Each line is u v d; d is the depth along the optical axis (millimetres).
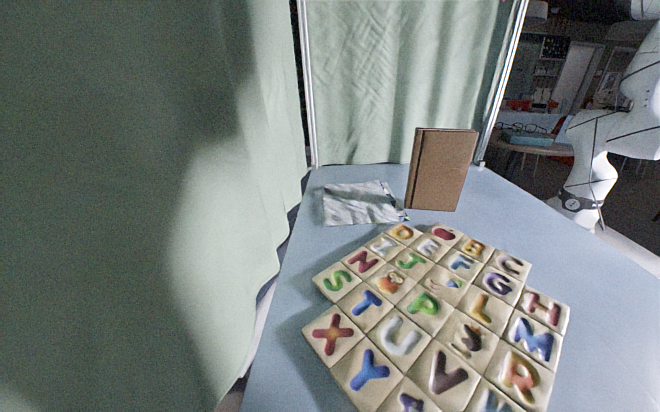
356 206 475
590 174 527
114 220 91
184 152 146
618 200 1898
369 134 685
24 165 61
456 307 247
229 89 186
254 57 247
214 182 192
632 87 422
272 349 222
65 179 72
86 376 84
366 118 656
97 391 88
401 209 458
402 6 502
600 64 4167
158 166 114
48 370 70
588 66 4331
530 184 2287
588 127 516
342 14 516
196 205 152
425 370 191
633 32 1939
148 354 114
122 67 91
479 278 281
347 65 581
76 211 77
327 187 559
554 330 211
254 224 255
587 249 323
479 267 298
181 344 134
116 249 93
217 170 195
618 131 456
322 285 286
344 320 241
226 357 178
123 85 92
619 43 3892
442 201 437
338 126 680
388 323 236
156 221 112
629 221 1580
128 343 103
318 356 209
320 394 185
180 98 147
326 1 498
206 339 154
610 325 212
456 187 414
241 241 243
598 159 528
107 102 84
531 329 215
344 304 259
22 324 64
